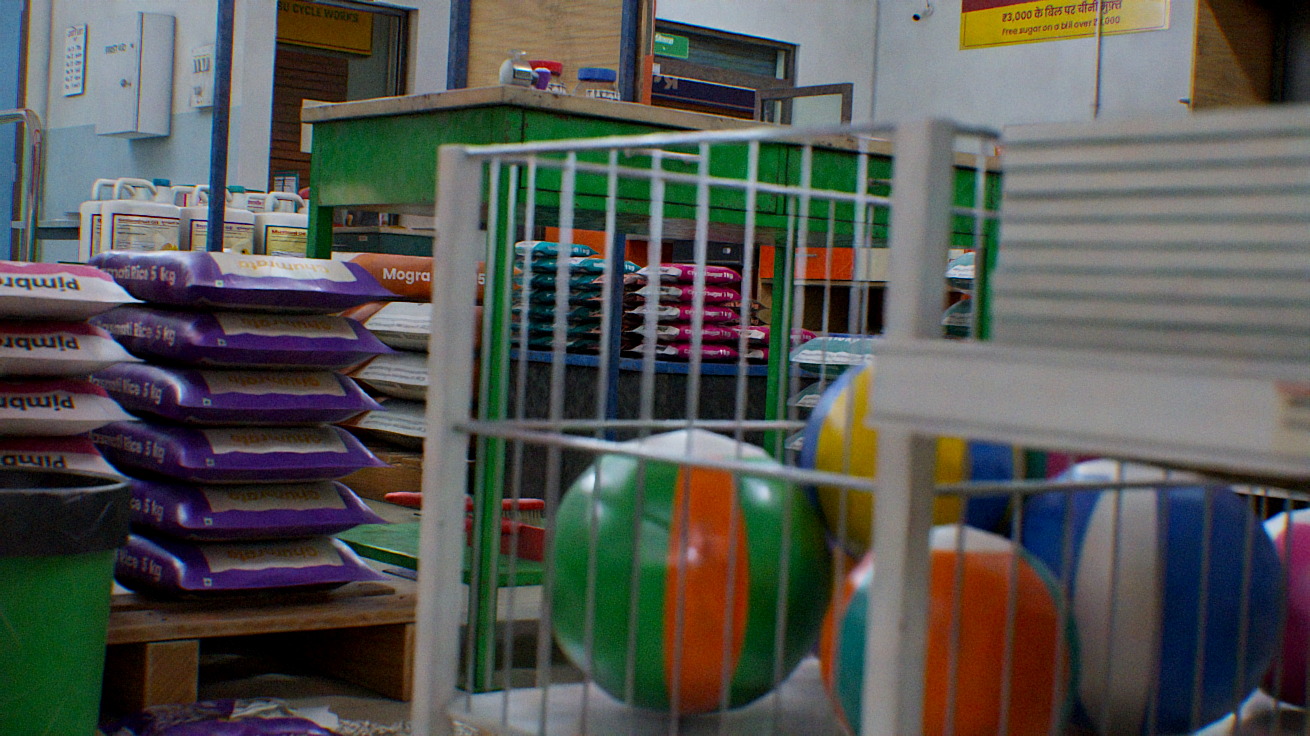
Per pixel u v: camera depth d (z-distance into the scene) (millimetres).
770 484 1072
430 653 1118
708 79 12298
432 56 10874
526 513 2921
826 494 1110
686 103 17955
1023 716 927
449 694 1127
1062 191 719
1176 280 678
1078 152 715
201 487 2351
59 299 2153
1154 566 1032
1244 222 659
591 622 1011
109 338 2234
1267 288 649
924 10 12788
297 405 2353
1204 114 670
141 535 2404
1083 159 713
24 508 1755
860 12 13103
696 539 1035
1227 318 661
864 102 13179
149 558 2347
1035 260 731
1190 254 676
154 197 4606
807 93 12186
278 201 4983
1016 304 736
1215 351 666
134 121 7017
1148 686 1039
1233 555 1042
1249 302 668
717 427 1263
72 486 1976
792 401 889
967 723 922
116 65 7151
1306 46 5334
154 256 2358
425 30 10834
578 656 1080
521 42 4310
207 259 2306
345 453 2414
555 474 1038
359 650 2486
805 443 1134
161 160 7167
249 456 2321
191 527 2248
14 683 1778
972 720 922
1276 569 1066
